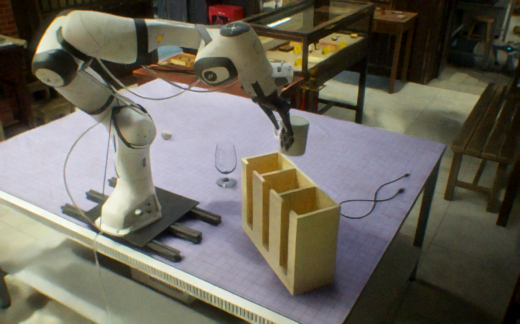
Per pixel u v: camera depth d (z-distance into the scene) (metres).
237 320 2.022
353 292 1.371
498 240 2.895
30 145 2.158
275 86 1.190
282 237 1.357
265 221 1.499
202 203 1.762
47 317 2.327
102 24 1.123
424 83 5.309
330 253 1.346
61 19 1.217
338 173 1.967
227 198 1.794
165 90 2.793
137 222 1.576
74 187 1.850
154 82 2.912
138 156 1.495
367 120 4.453
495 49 5.904
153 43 1.204
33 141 2.193
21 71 3.744
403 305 2.421
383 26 4.816
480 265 2.694
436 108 4.729
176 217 1.622
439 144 2.211
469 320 2.339
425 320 2.336
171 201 1.707
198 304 2.100
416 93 5.091
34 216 1.722
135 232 1.546
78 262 2.332
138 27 1.149
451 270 2.655
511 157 2.880
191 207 1.675
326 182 1.903
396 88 5.220
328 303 1.332
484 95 3.798
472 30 6.904
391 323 2.317
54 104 4.154
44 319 2.316
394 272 2.294
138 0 4.943
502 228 3.002
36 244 2.450
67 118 2.425
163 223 1.591
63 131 2.290
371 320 2.030
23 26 4.120
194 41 1.245
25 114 3.904
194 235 1.546
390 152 2.136
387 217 1.697
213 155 2.093
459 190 3.391
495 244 2.861
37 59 1.157
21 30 4.114
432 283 2.563
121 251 1.523
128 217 1.540
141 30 1.147
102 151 2.114
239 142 2.207
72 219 1.666
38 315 2.338
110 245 1.549
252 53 1.125
